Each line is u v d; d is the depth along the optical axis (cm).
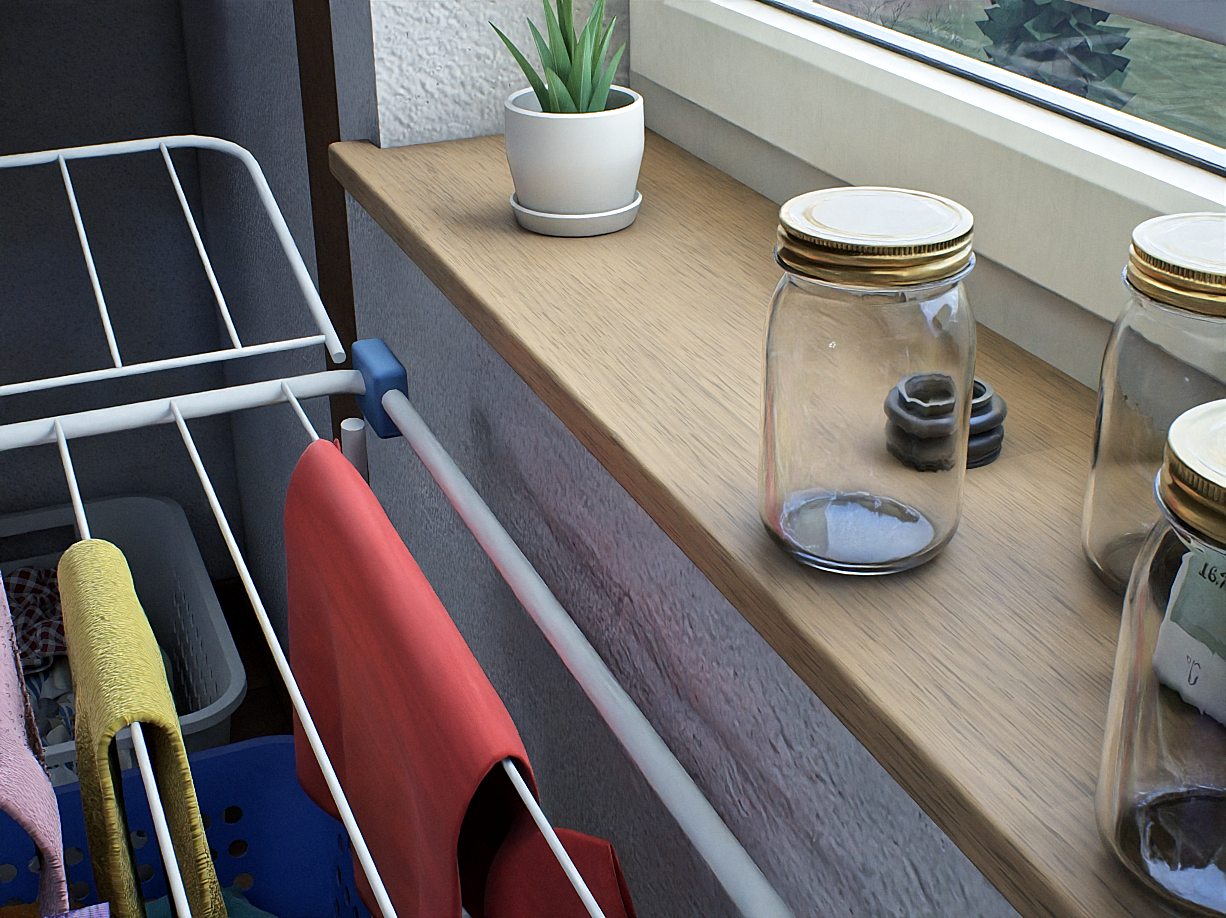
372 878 59.4
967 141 82.1
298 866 179.5
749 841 78.2
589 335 86.7
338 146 121.1
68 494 227.7
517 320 88.8
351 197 133.3
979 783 52.0
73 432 96.1
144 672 71.6
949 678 57.3
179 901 58.3
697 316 89.0
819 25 99.7
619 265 96.6
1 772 65.1
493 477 108.6
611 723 68.9
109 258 216.6
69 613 77.8
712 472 72.0
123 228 215.7
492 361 103.9
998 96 83.4
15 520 223.1
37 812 64.9
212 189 207.0
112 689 70.1
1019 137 78.7
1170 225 59.2
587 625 95.5
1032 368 82.1
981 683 57.0
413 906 80.0
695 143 117.3
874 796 65.0
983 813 50.8
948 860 60.3
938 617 61.0
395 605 76.2
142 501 228.1
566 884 66.8
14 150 206.3
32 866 183.3
